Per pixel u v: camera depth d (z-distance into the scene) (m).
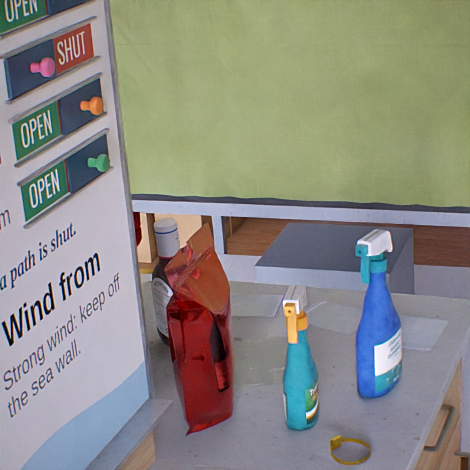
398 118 2.518
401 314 2.128
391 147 2.550
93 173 1.449
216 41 2.605
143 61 2.682
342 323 2.114
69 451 1.439
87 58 1.423
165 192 2.789
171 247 1.997
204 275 1.769
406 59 2.467
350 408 1.818
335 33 2.503
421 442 1.718
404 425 1.752
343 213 2.672
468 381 3.188
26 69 1.282
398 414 1.786
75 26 1.376
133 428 1.576
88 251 1.459
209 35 2.602
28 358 1.335
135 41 2.670
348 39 2.495
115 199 1.521
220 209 2.776
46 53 1.320
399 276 3.345
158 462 1.711
